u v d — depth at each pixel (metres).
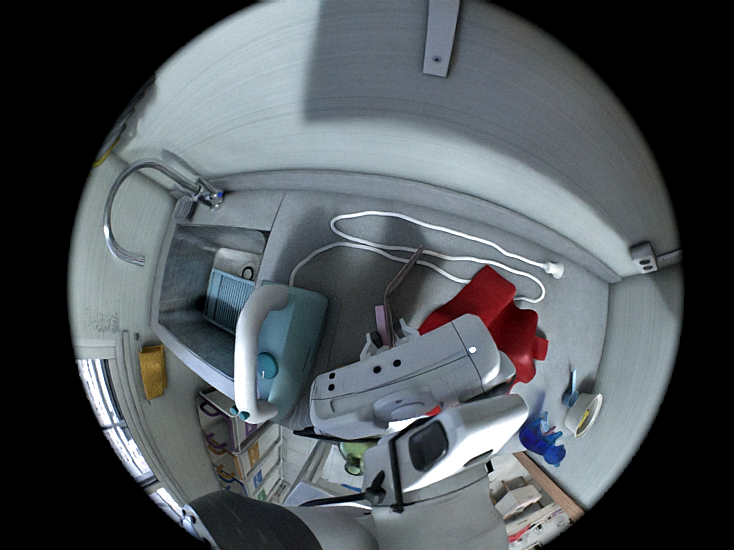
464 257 0.318
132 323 0.264
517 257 0.313
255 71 0.082
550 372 0.285
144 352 0.289
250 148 0.232
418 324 0.316
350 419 0.135
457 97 0.115
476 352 0.146
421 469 0.065
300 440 1.094
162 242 0.386
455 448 0.057
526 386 0.287
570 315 0.295
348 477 1.035
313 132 0.204
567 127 0.074
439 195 0.287
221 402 0.627
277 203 0.358
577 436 0.190
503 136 0.141
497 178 0.214
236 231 0.375
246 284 0.579
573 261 0.305
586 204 0.153
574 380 0.248
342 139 0.216
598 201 0.128
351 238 0.332
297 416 0.307
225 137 0.190
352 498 0.072
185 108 0.086
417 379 0.155
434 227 0.327
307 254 0.340
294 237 0.346
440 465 0.059
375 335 0.231
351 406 0.158
